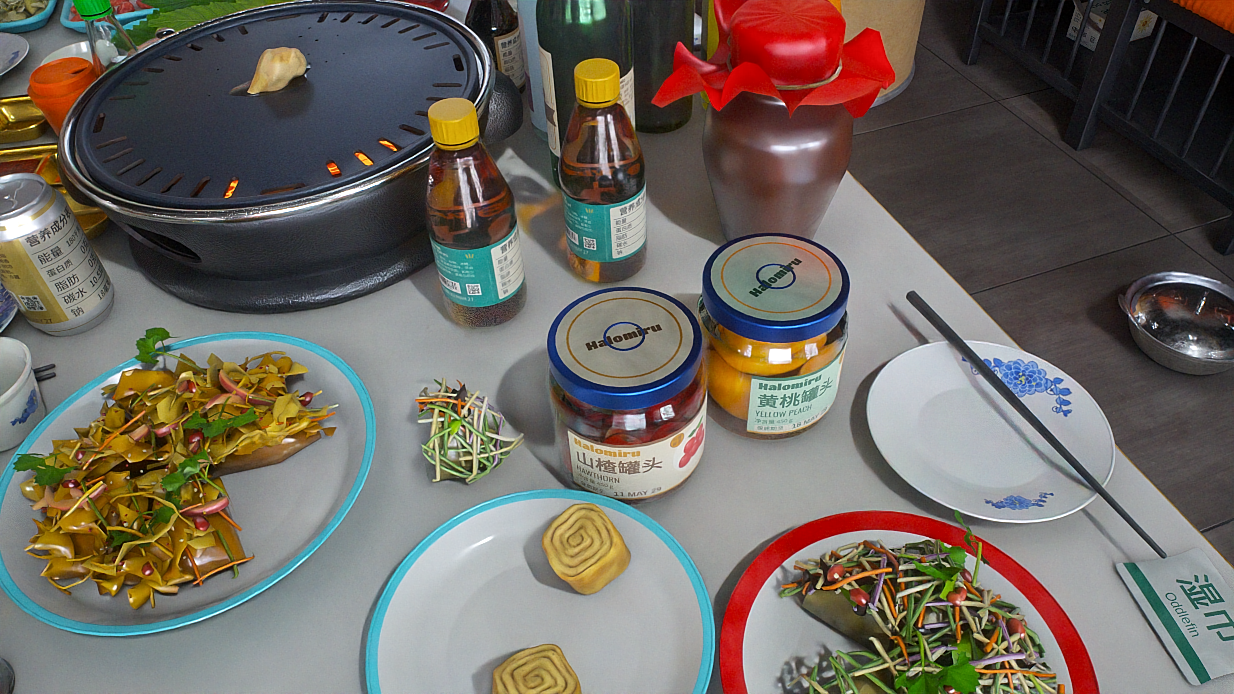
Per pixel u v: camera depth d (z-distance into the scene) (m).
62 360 0.676
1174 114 2.037
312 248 0.660
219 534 0.515
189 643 0.507
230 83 0.745
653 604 0.503
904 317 0.671
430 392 0.576
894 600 0.463
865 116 2.275
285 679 0.490
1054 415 0.585
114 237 0.784
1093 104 2.039
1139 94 2.104
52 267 0.649
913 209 1.994
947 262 1.863
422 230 0.737
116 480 0.536
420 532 0.554
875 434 0.570
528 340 0.670
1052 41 2.302
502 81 0.766
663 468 0.531
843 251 0.728
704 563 0.531
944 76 2.402
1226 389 1.587
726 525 0.549
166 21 1.001
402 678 0.474
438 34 0.800
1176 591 0.499
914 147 2.168
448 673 0.482
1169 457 1.488
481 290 0.647
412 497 0.573
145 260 0.731
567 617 0.502
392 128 0.687
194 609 0.501
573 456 0.537
